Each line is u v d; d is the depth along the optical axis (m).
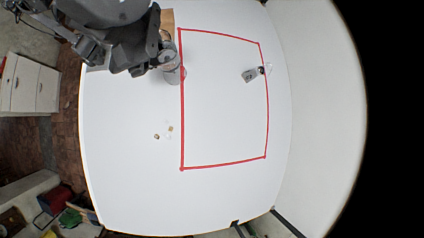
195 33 0.520
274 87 0.520
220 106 0.520
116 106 0.520
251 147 0.520
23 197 0.512
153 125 0.520
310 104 0.360
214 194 0.520
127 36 0.133
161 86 0.520
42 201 0.703
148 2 0.072
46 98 1.082
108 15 0.059
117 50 0.138
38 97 0.938
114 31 0.116
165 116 0.520
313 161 0.295
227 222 0.520
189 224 0.520
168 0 0.520
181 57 0.519
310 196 0.225
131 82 0.520
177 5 0.520
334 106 0.175
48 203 0.729
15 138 1.359
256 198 0.520
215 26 0.520
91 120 0.520
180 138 0.520
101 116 0.520
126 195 0.520
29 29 0.605
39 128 1.360
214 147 0.520
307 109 0.386
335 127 0.166
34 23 0.642
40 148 1.360
